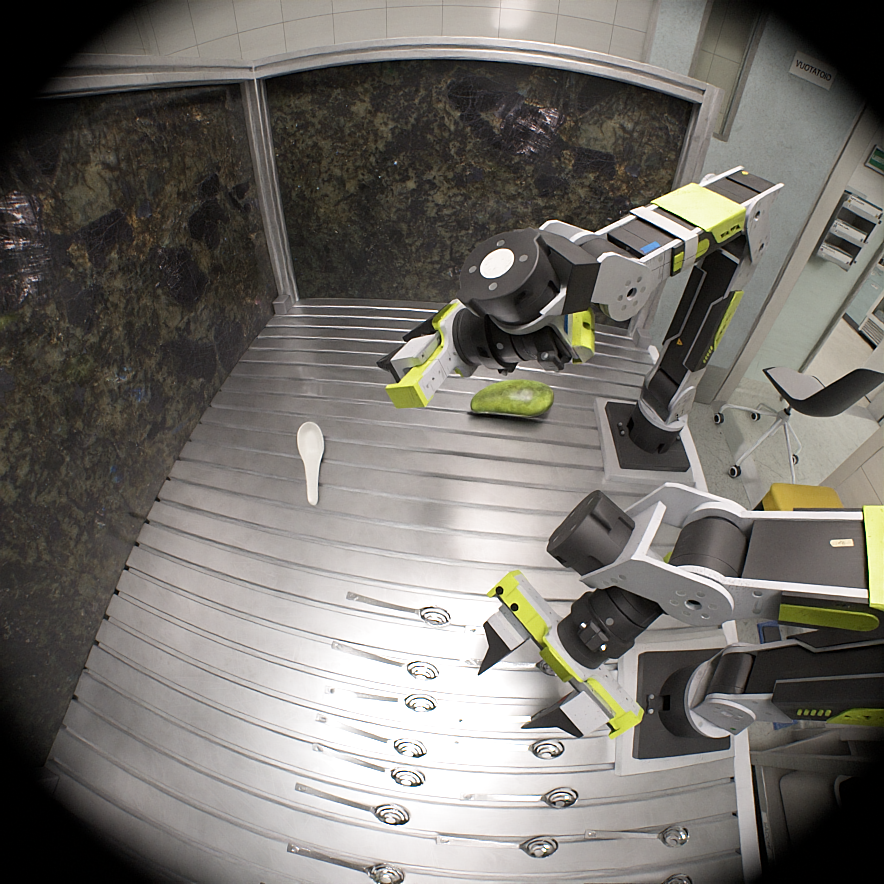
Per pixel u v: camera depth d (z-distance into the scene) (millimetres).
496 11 733
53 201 239
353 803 280
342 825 264
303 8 718
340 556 496
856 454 778
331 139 601
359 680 398
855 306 2955
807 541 146
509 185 661
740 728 227
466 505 566
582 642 256
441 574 487
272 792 279
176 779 263
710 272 362
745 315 1323
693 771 289
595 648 240
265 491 555
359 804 279
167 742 291
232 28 740
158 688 334
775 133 729
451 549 511
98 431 389
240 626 415
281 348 789
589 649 252
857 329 3006
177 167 414
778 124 703
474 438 638
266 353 779
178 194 440
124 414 441
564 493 573
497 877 233
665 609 207
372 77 495
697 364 431
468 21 769
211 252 579
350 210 737
